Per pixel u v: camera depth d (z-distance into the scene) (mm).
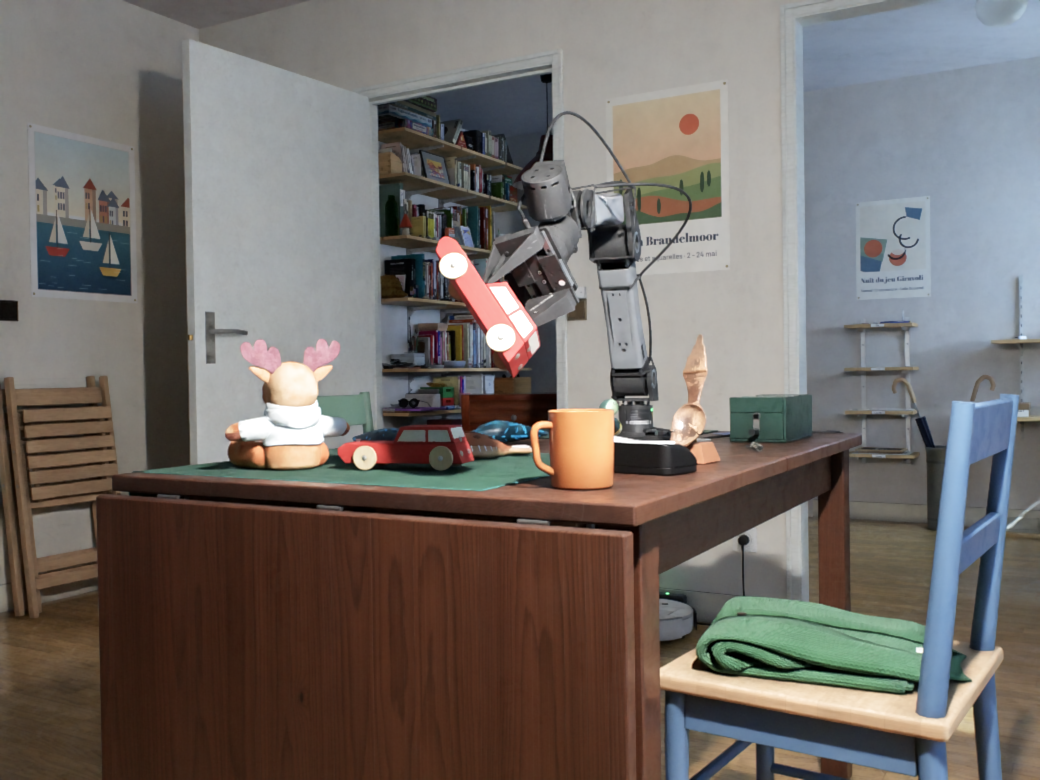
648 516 1097
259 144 3626
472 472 1427
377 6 4119
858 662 1324
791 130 3280
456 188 5982
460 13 3918
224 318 3490
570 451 1198
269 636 1294
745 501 1570
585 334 3675
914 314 5567
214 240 3455
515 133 6750
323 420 1535
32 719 2577
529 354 1278
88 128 4116
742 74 3364
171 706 1389
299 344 3786
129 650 1430
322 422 1532
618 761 1050
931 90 5500
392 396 5909
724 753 1561
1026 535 5035
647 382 1803
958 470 1188
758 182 3344
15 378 3828
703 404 3455
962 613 3529
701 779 1474
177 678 1382
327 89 3917
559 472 1209
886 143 5623
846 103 5726
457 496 1179
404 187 5908
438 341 6039
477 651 1135
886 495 5660
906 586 3975
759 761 1696
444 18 3956
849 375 5748
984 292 5389
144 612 1413
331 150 3934
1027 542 4915
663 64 3503
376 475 1406
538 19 3746
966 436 1184
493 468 1482
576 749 1075
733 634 1388
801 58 3343
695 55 3445
